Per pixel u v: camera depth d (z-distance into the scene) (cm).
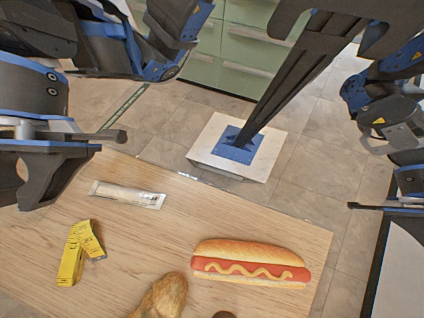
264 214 23.9
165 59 24.9
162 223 23.5
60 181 12.7
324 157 124.3
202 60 108.7
